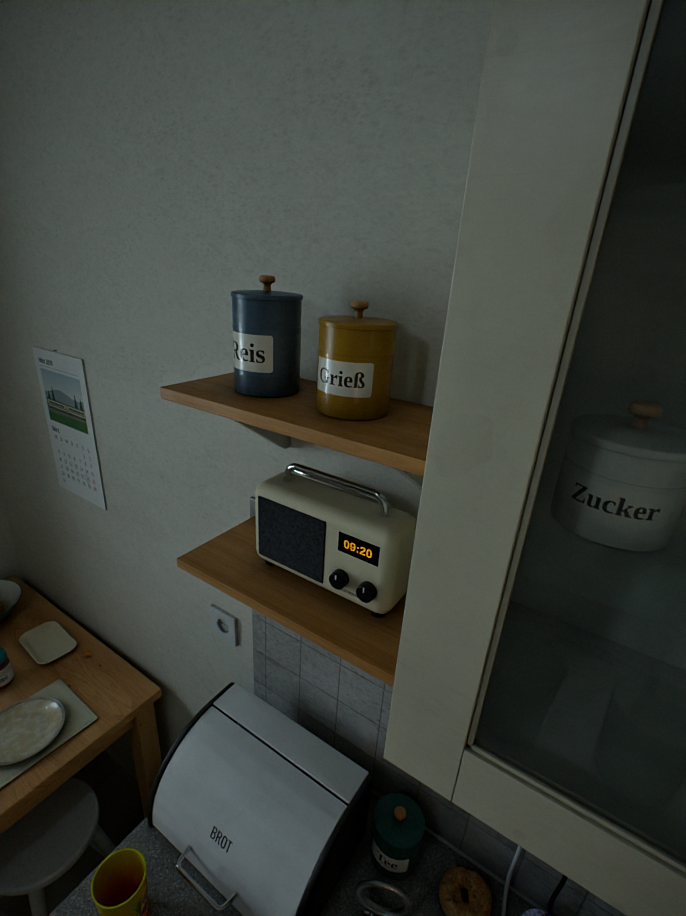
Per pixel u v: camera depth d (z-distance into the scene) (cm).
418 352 66.1
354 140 62.0
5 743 122.0
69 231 102.5
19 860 125.2
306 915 75.6
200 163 77.1
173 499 111.9
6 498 173.8
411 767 43.9
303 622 68.2
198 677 132.5
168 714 151.8
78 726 127.9
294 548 73.1
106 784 187.2
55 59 88.6
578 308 25.5
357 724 97.6
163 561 123.5
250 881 78.8
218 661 123.5
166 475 110.5
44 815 135.5
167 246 87.2
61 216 102.5
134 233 91.1
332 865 80.3
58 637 156.6
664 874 32.7
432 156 57.3
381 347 55.9
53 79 90.6
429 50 54.0
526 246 25.6
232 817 83.3
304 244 70.9
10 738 123.3
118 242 94.5
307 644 98.7
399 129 58.5
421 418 61.4
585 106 22.4
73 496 141.7
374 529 64.1
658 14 20.5
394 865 85.2
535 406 27.9
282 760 88.8
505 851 85.1
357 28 57.6
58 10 84.3
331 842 77.3
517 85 23.6
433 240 60.3
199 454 101.0
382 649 64.3
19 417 145.9
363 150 61.7
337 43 59.4
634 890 34.5
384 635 66.7
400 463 49.6
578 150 23.1
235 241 78.0
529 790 37.0
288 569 76.1
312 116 64.1
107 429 118.9
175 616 129.1
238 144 72.0
